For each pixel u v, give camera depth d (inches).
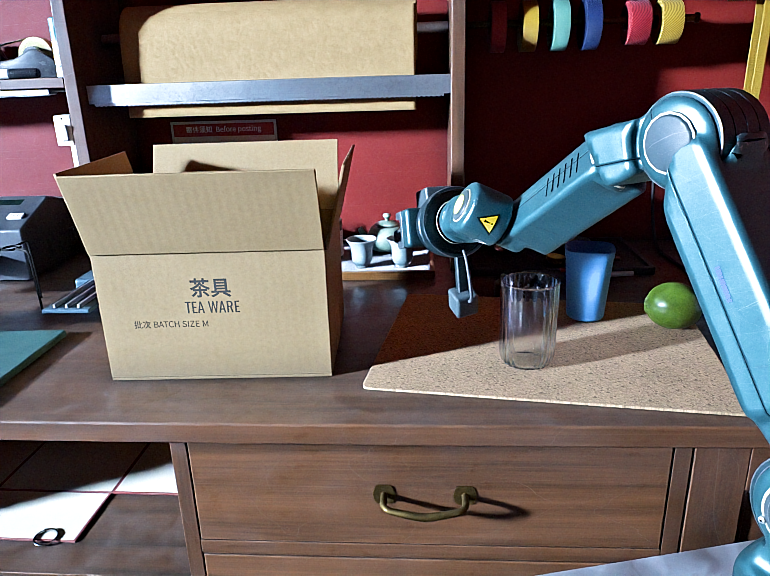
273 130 48.59
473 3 44.96
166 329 28.42
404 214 25.57
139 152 49.70
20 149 50.57
